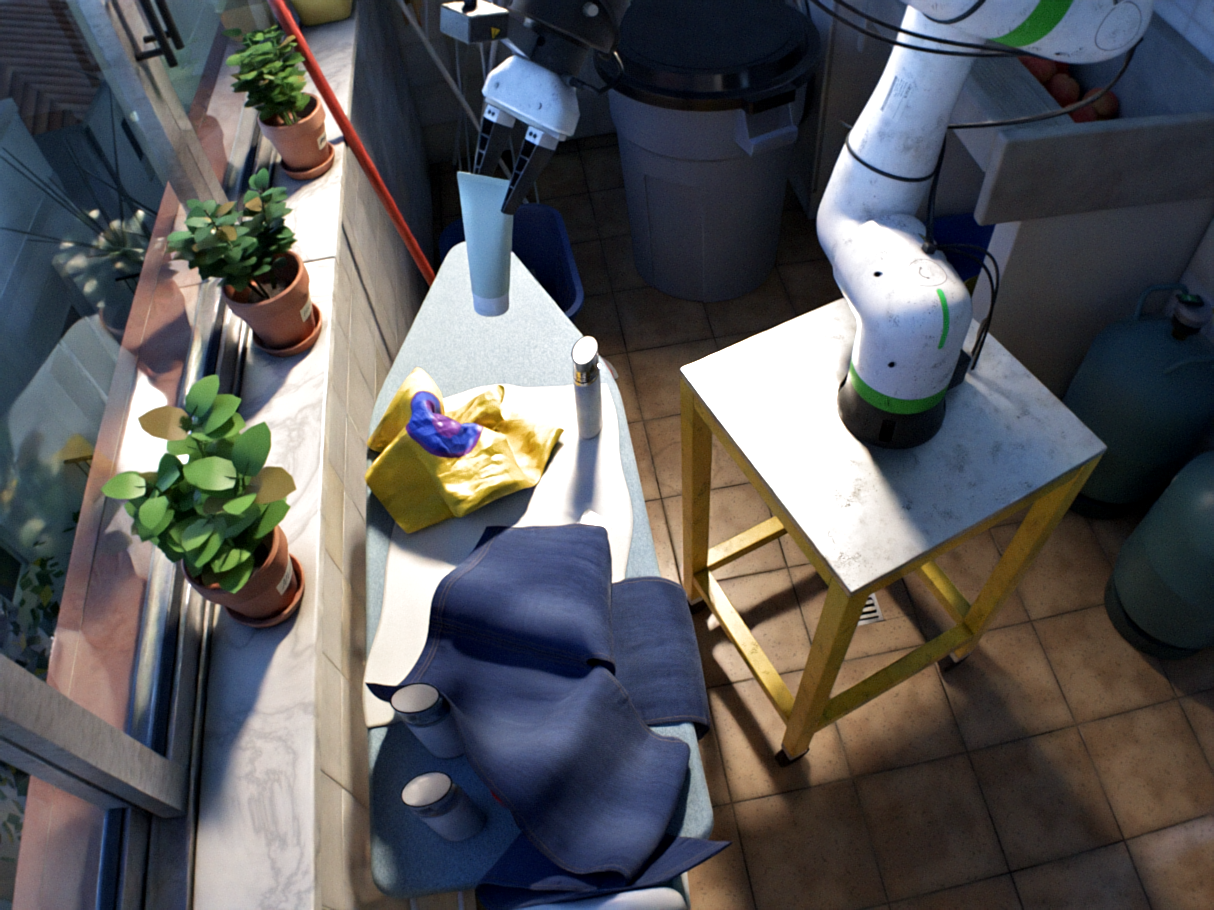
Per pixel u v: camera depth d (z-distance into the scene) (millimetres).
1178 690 1715
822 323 1312
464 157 2994
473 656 954
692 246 2303
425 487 1070
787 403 1226
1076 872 1530
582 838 798
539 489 1093
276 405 1061
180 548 735
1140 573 1653
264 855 744
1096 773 1637
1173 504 1533
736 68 1881
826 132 2386
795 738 1547
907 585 1916
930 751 1697
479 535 1060
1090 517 1973
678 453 2176
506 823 858
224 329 1090
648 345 2398
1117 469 1791
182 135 1025
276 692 837
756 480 1189
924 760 1688
